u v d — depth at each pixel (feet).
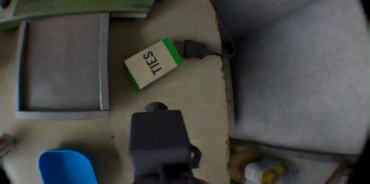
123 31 1.013
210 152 1.107
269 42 2.623
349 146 1.217
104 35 0.793
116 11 0.872
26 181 0.637
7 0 0.556
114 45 0.985
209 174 1.084
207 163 1.089
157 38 1.082
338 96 1.486
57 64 0.738
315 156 1.636
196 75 1.141
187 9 1.186
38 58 0.698
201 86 1.144
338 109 1.474
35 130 0.743
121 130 0.938
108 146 0.897
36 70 0.688
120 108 0.953
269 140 2.626
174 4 1.157
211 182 1.081
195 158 0.394
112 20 0.996
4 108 0.663
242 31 2.916
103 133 0.899
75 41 0.784
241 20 2.447
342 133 1.366
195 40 1.173
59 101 0.722
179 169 0.294
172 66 0.969
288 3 1.824
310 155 1.719
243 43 3.242
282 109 2.408
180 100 1.082
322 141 1.655
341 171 1.056
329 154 1.452
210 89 1.164
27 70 0.666
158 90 1.043
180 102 1.081
